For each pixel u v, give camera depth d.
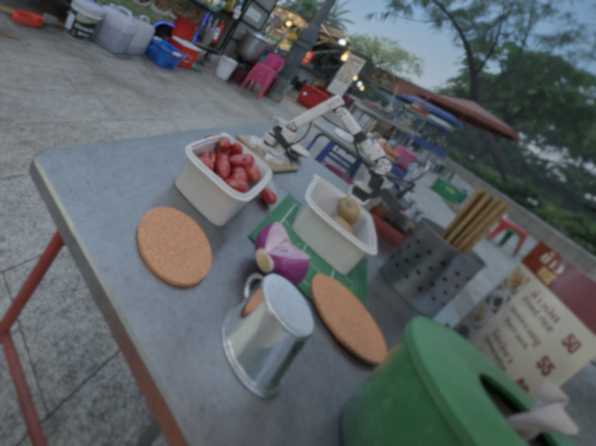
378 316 0.393
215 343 0.250
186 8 3.733
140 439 0.355
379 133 5.353
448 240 0.466
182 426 0.192
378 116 2.767
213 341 0.251
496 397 0.224
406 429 0.193
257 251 0.337
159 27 3.699
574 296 0.282
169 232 0.333
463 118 8.636
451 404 0.178
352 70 8.079
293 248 0.368
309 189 0.518
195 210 0.403
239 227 0.418
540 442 0.211
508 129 6.636
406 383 0.206
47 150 0.364
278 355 0.227
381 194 0.552
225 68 4.429
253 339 0.236
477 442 0.164
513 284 0.351
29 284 0.424
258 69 4.495
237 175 0.441
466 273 0.431
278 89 5.169
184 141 0.590
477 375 0.206
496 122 6.699
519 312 0.322
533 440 0.202
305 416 0.233
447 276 0.438
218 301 0.289
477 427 0.170
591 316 0.259
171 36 3.891
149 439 0.354
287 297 0.254
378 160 0.589
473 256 0.468
